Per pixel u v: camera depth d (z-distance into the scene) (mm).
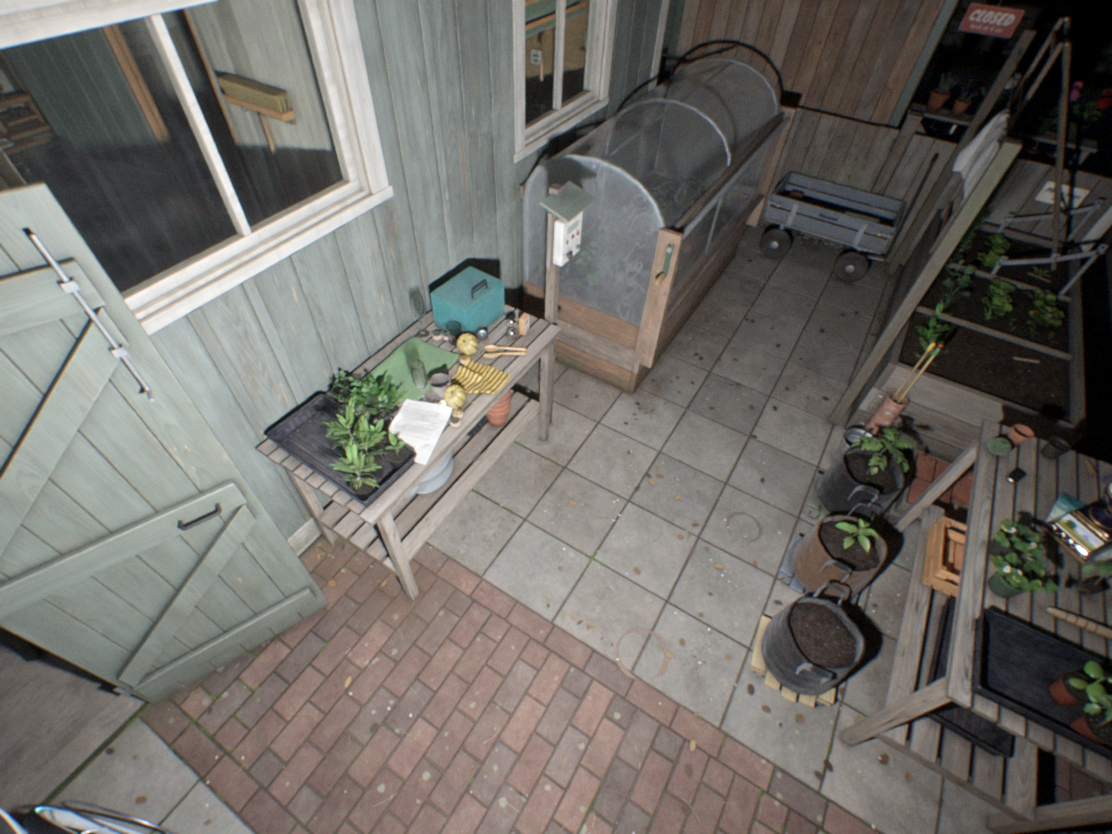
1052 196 3718
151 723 2206
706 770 2146
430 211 2456
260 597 2199
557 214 2153
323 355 2271
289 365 2129
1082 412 2712
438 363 2463
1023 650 1687
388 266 2365
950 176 3828
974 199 2277
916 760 2028
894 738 2004
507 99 2584
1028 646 1692
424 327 2633
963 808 2085
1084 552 1880
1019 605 1783
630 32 3292
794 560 2570
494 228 2949
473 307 2467
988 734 2018
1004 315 3272
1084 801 1702
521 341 2582
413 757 2150
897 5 3661
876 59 3896
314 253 2015
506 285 3314
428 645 2434
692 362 3698
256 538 1972
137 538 1639
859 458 2749
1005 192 3853
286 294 1987
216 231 4169
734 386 3557
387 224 2266
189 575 1882
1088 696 1534
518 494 2970
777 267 4480
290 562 2171
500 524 2845
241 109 2605
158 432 1489
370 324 2435
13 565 1485
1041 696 1601
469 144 2477
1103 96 3568
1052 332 3178
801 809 2069
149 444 1496
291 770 2113
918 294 2625
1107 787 2140
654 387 3532
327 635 2451
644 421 3338
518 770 2131
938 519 2625
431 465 2173
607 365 3436
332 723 2221
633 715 2274
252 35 2258
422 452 2134
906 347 3055
